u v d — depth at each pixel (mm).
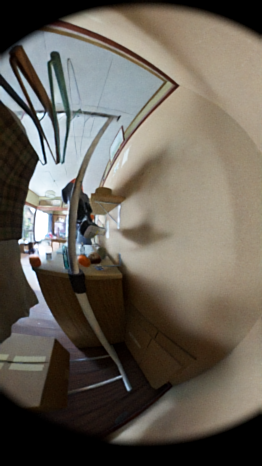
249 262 71
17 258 111
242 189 87
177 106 157
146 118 401
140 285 340
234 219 107
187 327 122
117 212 631
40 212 3037
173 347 105
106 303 364
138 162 423
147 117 390
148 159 344
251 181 68
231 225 112
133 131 555
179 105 147
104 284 379
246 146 53
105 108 440
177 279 200
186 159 189
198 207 173
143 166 376
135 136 534
